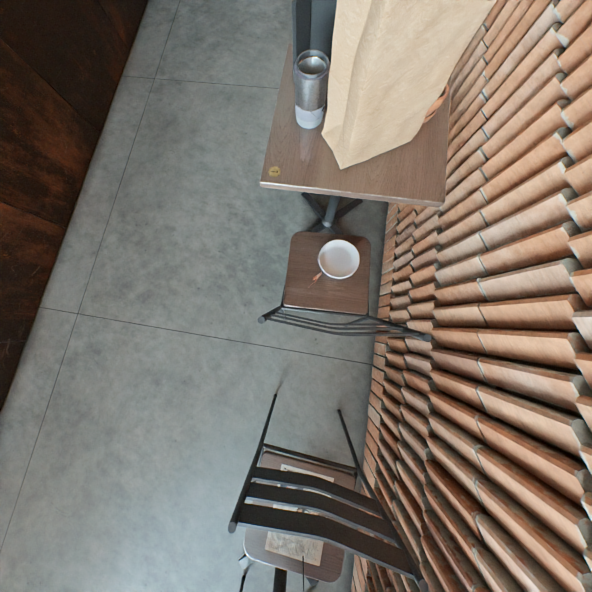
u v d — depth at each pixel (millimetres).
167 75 1670
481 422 487
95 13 1442
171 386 1263
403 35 347
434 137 636
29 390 1299
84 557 1133
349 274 839
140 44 1739
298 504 506
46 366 1320
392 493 845
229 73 1644
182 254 1404
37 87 1217
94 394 1277
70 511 1174
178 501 1157
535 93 498
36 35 1181
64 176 1410
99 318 1356
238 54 1672
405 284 969
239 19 1734
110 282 1395
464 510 494
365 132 517
